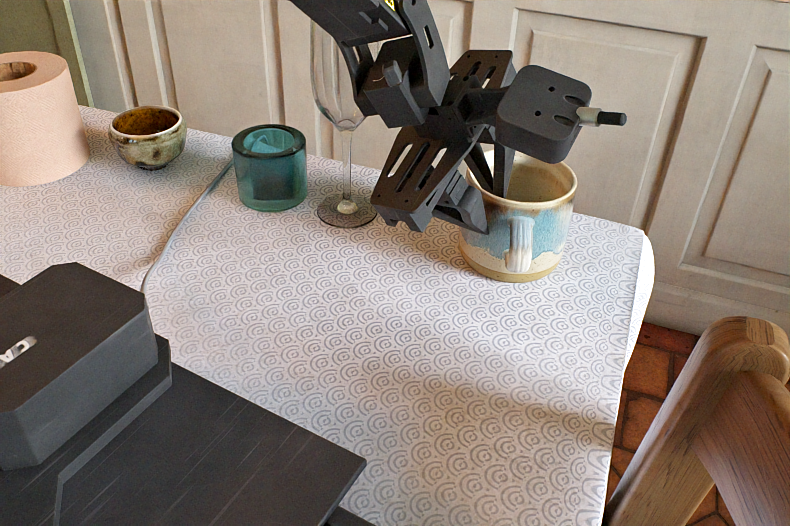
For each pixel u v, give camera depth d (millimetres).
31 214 648
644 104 1409
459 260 612
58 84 660
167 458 393
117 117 697
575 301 573
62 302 414
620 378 505
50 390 366
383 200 468
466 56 520
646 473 445
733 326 380
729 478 379
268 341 525
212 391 433
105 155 739
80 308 411
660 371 1573
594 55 1389
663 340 1655
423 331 539
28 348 383
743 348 369
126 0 1712
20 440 361
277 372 500
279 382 492
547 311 562
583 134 1493
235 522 362
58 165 689
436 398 485
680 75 1358
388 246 625
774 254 1491
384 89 423
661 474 441
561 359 519
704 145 1410
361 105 447
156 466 388
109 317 405
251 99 1752
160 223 642
